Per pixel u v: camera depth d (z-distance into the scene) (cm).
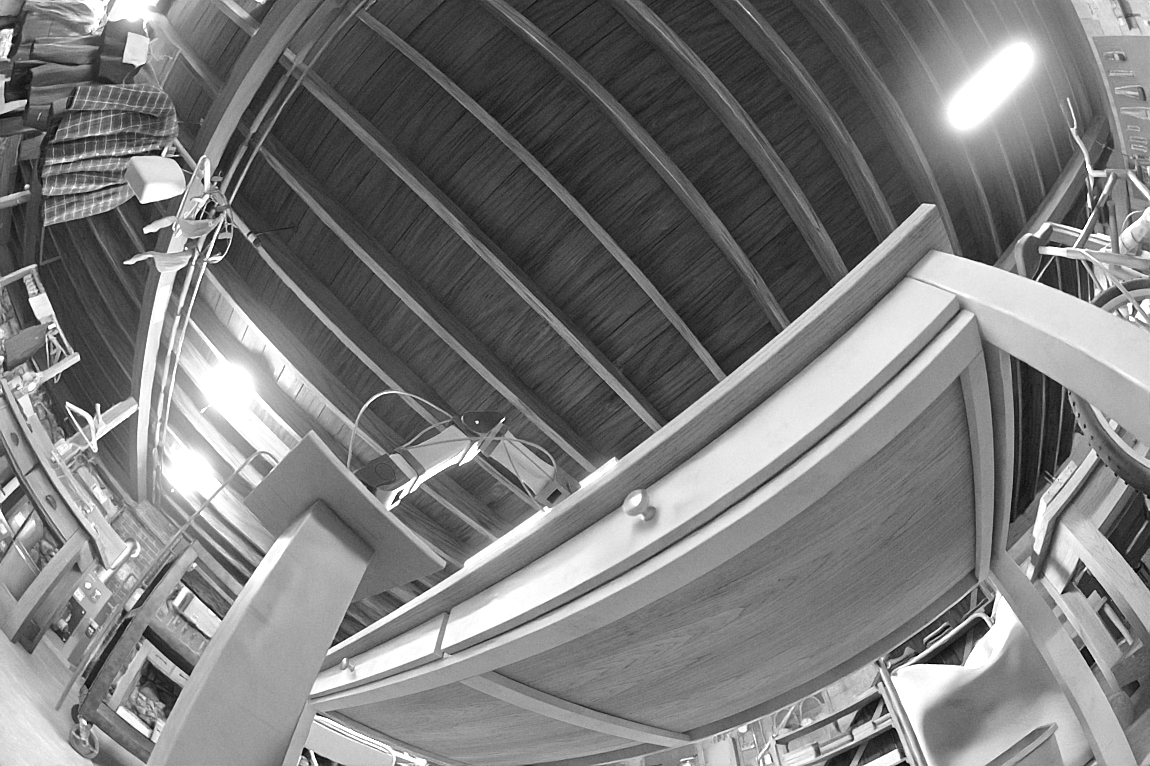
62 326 156.9
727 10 116.6
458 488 230.5
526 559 54.0
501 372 189.8
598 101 135.3
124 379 198.0
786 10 116.6
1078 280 138.1
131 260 78.6
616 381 182.4
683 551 38.3
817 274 175.9
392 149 144.1
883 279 35.9
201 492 228.9
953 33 99.1
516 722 68.3
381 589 48.4
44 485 65.0
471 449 76.4
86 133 44.7
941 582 50.0
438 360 198.1
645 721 67.5
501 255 166.9
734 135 147.6
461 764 95.3
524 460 83.1
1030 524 232.2
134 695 119.0
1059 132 98.6
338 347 194.7
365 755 107.7
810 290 179.7
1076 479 55.7
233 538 259.8
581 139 152.6
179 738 11.4
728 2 110.9
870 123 138.4
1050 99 88.0
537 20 126.6
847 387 33.6
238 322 186.2
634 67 137.1
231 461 211.2
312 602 32.4
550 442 219.0
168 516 253.4
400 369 193.0
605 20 126.7
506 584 54.2
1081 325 13.6
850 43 108.6
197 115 126.0
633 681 56.4
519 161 156.9
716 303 184.4
